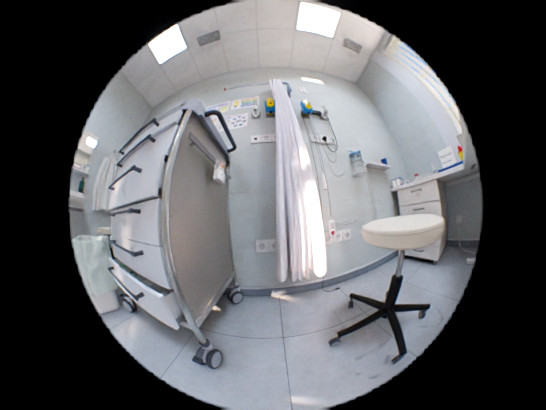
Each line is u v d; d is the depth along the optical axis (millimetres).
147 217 191
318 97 923
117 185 176
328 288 667
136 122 682
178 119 225
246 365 137
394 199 806
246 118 843
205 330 285
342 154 828
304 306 525
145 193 180
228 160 685
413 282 281
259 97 889
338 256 731
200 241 365
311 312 459
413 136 574
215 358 120
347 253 735
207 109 862
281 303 583
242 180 774
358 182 803
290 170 629
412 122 491
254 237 733
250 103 871
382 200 796
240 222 741
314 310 471
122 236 172
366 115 938
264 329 361
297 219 575
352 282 647
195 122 305
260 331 346
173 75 559
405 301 208
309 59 823
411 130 566
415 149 617
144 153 213
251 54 725
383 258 724
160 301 124
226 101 878
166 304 135
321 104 905
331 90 970
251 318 442
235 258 712
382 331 145
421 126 380
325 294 604
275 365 146
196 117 302
